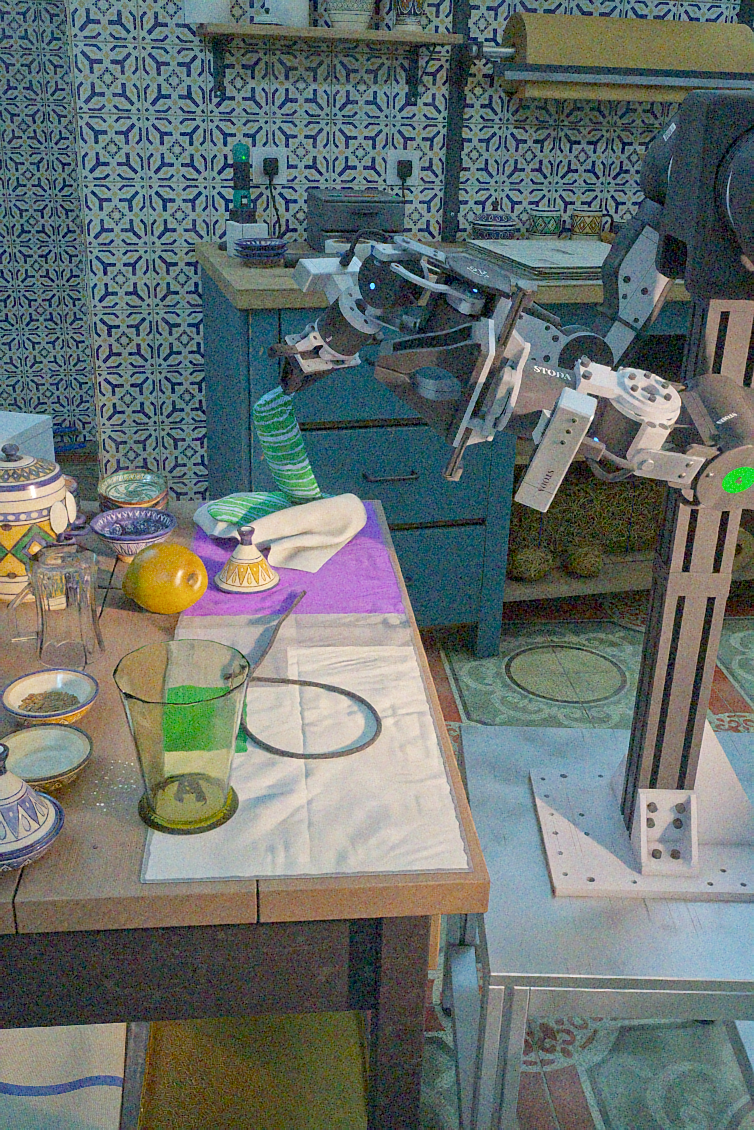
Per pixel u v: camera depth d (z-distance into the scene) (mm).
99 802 858
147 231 2689
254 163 2685
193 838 819
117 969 845
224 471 2600
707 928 1104
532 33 2528
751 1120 1458
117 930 830
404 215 2794
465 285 1148
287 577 1261
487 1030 1067
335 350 1187
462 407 799
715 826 1205
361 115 2714
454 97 2725
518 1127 1438
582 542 2696
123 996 856
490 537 2510
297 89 2651
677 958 1064
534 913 1117
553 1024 1599
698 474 819
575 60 2567
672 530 1087
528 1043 1566
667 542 1097
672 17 2821
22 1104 1201
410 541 2451
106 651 1086
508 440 2426
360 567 1294
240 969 857
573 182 2922
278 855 804
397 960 854
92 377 2805
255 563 1216
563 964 1052
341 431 2307
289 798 868
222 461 2622
